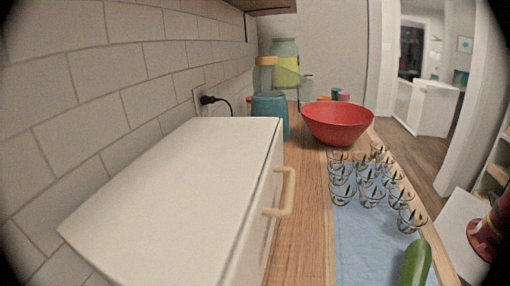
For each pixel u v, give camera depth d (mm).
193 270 120
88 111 211
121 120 273
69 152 184
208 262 127
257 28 1146
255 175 226
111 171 254
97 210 176
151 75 333
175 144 324
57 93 163
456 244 336
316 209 394
